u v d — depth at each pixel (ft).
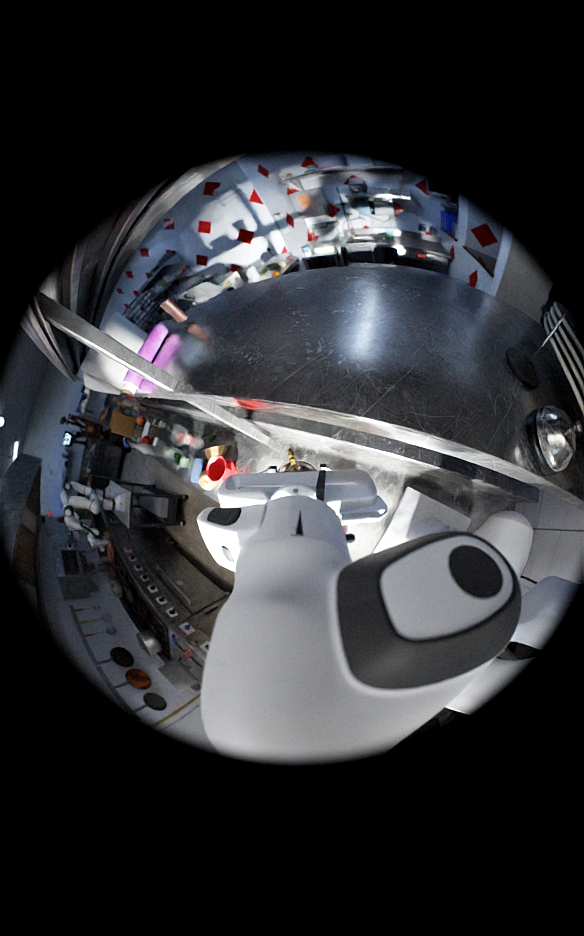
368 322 0.627
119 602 2.952
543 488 0.284
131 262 2.806
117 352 0.562
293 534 0.322
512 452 0.338
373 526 1.715
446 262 2.304
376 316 0.621
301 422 1.795
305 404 0.635
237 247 3.651
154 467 8.043
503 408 0.370
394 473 1.758
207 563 5.604
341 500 0.575
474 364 0.435
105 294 0.698
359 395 0.574
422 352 0.521
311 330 0.716
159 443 3.400
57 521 3.149
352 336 0.636
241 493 0.576
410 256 2.893
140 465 8.833
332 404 0.600
